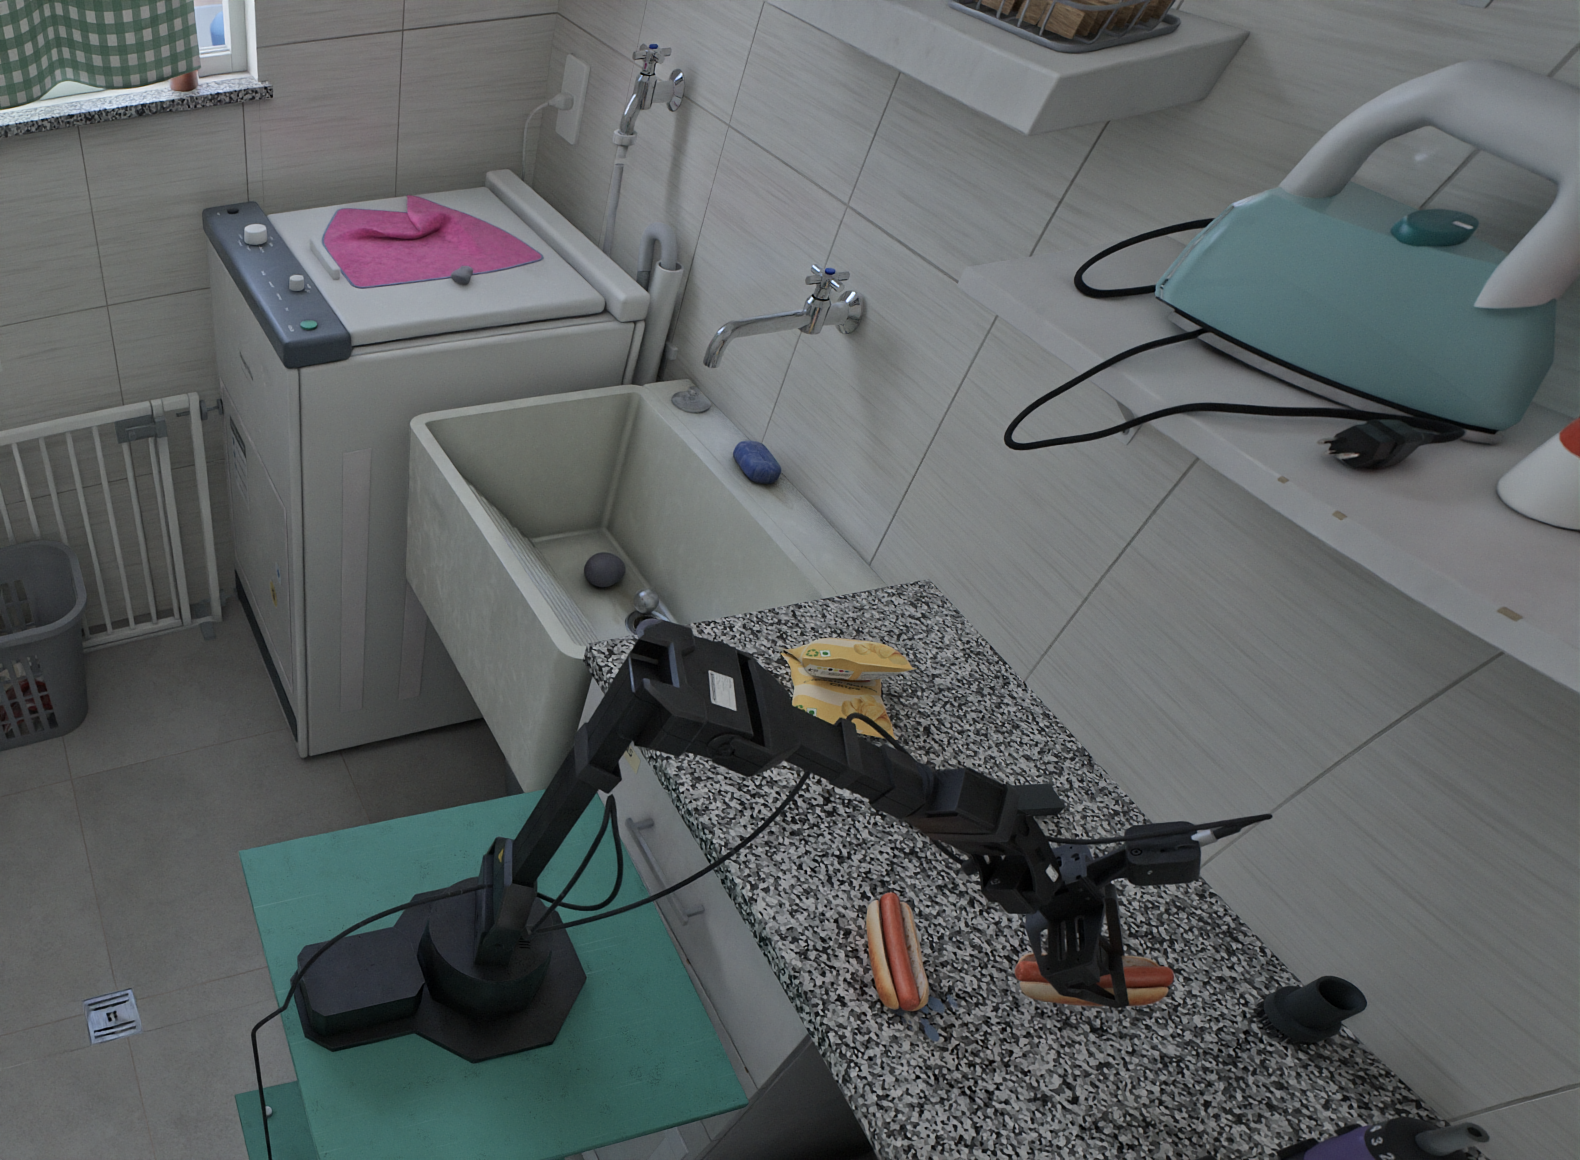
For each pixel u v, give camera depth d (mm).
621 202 1636
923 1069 881
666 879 1133
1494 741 750
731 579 1484
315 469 1639
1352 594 806
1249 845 931
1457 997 808
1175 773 986
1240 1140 831
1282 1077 861
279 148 1725
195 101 1606
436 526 1547
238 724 2348
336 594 1879
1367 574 794
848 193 1185
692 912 1111
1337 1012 830
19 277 1794
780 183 1286
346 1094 998
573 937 1083
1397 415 683
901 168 1105
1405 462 669
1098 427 970
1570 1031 755
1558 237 623
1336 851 861
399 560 1850
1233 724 918
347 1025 1011
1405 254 672
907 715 1113
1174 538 927
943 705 1120
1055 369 996
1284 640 859
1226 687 916
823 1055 919
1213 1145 829
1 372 1938
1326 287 697
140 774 2277
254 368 1683
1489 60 644
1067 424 1000
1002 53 810
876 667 1024
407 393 1561
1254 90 798
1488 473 657
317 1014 990
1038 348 1008
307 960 1016
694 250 1496
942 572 1219
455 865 1137
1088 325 788
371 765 2269
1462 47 702
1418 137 724
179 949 2032
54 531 2286
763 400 1452
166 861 2147
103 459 2079
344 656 2016
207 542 2323
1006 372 1051
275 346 1490
